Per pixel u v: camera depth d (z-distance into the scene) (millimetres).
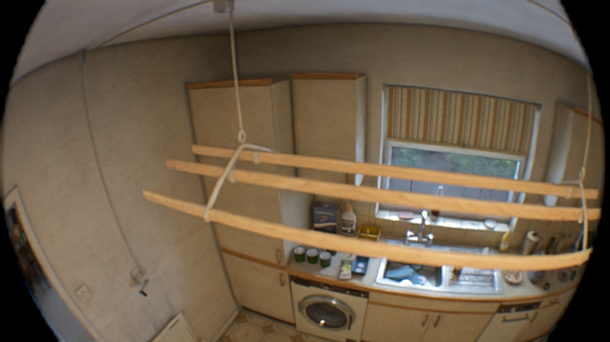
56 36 435
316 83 1622
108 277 1174
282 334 2246
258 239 1931
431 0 728
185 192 1785
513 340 1400
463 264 390
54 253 840
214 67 1906
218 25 1358
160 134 1533
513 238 1727
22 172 670
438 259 406
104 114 1141
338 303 1868
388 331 1828
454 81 1573
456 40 1465
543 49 1173
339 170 671
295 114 1751
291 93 1715
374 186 2069
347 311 1858
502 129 1566
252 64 2086
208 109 1675
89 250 1071
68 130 942
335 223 2188
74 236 985
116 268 1238
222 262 2228
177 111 1641
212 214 571
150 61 1368
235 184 1814
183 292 1775
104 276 1147
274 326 2338
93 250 1097
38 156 776
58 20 323
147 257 1473
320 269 1864
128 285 1309
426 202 492
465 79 1536
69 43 617
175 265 1708
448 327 1600
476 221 1931
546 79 1245
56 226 877
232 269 2216
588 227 1259
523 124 1479
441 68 1578
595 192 363
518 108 1464
